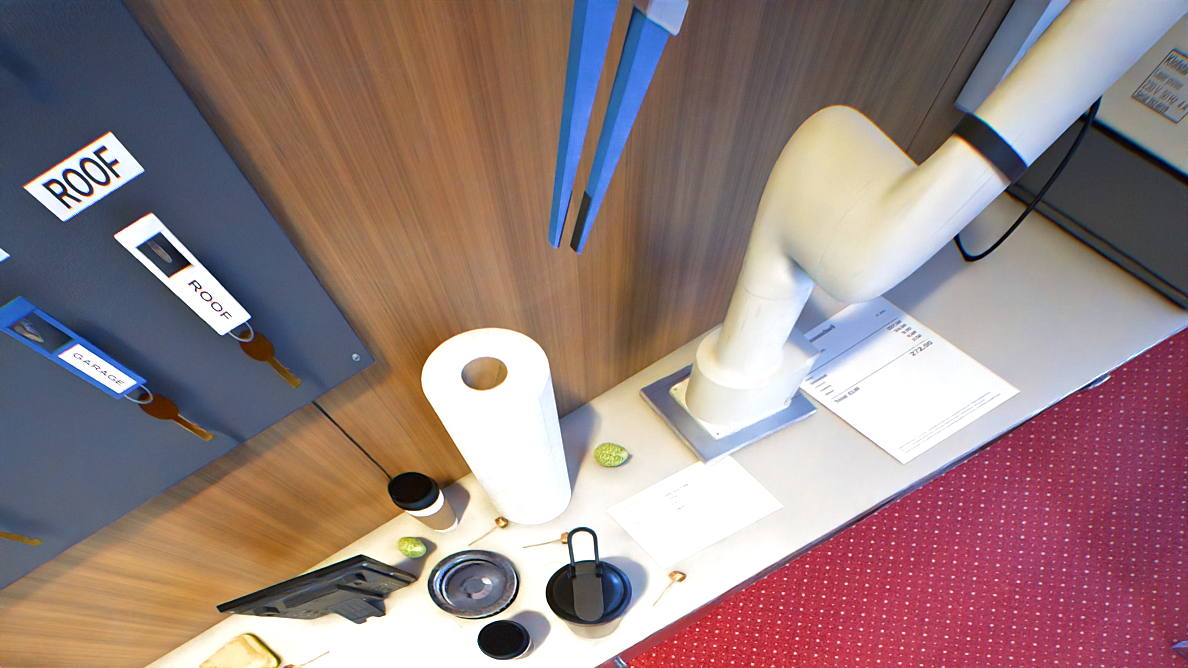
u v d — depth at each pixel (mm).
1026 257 566
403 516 607
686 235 435
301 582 449
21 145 194
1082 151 507
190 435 347
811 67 352
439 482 586
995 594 1374
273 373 337
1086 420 1404
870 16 341
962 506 1410
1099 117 483
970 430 550
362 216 289
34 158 199
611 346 523
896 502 1430
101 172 212
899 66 391
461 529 597
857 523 1339
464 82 257
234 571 534
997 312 562
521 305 410
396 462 510
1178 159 467
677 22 207
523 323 429
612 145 246
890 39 365
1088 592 1350
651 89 309
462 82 257
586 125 233
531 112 286
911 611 1391
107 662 564
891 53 376
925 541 1409
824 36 336
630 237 405
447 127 271
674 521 571
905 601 1396
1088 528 1370
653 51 215
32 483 319
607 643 563
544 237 364
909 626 1387
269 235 264
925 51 391
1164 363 1400
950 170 257
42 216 214
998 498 1403
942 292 571
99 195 218
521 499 511
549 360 491
